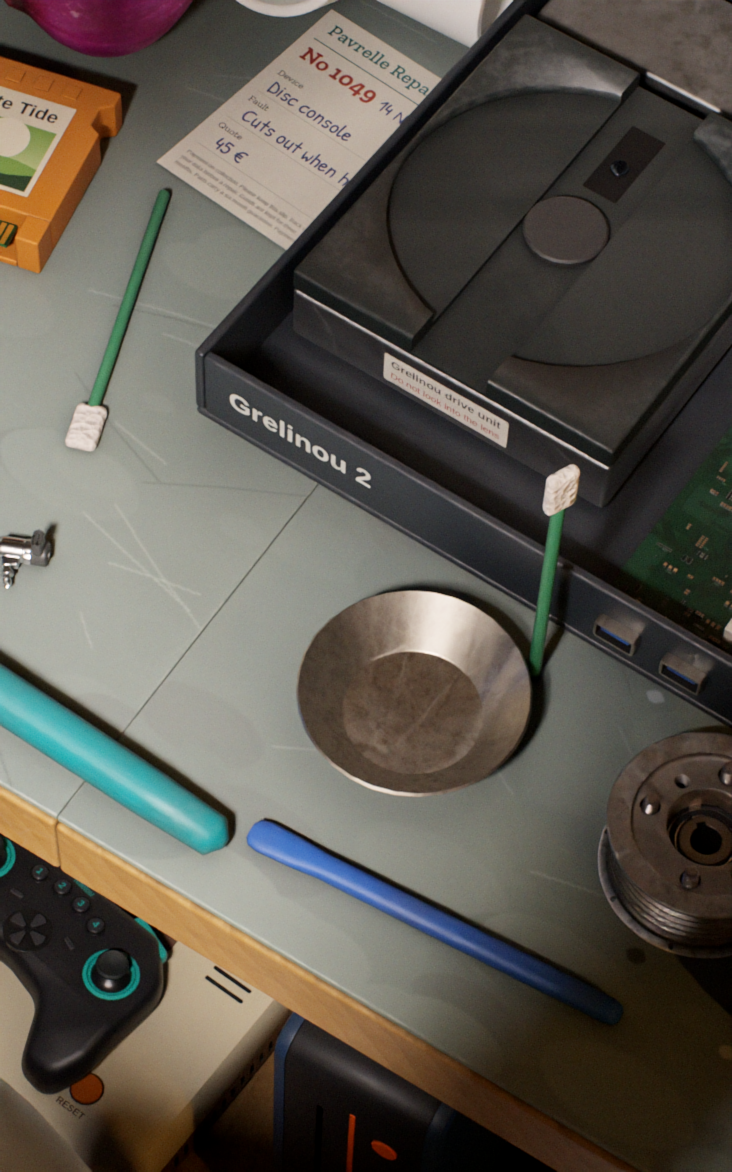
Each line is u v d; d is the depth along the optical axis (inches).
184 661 38.64
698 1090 35.70
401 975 36.37
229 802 37.56
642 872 35.99
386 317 39.43
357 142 43.39
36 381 40.94
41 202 41.76
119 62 44.09
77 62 44.06
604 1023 36.01
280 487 40.13
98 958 63.07
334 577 39.40
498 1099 35.83
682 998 36.33
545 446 39.20
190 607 39.08
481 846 37.35
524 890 37.04
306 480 40.21
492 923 36.79
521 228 40.69
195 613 39.03
